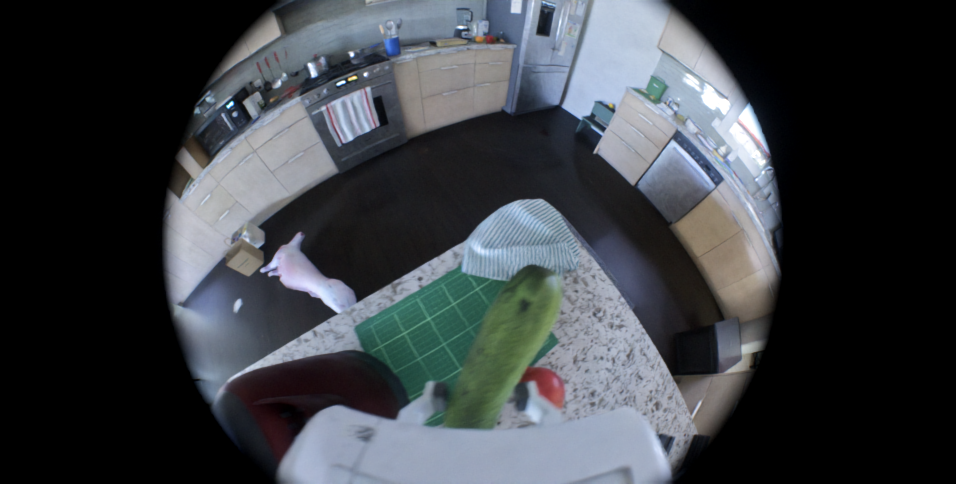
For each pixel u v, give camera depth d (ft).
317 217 4.881
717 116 2.618
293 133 3.602
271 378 0.335
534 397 0.363
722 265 3.385
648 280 4.316
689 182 3.773
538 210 1.416
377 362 0.901
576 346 1.020
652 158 4.612
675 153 3.808
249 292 3.666
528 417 0.837
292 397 0.300
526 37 4.366
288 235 4.579
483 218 4.981
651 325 3.749
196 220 2.436
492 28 4.985
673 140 3.669
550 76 6.200
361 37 3.700
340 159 5.072
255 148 3.033
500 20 4.489
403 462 0.191
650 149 4.522
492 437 0.250
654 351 0.963
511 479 0.167
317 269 3.919
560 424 0.260
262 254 4.198
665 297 4.076
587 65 5.825
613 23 3.596
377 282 4.147
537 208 1.417
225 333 2.929
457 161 5.914
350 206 5.064
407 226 4.812
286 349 0.898
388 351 0.976
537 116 7.585
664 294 4.118
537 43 4.649
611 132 5.468
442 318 1.079
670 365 3.194
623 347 0.999
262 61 2.254
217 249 3.546
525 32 4.245
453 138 6.484
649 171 4.930
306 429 0.191
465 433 0.261
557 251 1.232
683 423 0.637
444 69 4.742
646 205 5.584
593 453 0.181
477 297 1.141
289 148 3.806
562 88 7.067
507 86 6.395
